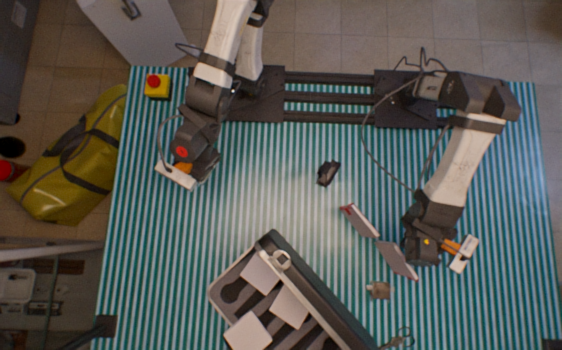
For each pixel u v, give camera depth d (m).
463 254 0.631
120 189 0.924
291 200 0.920
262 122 0.965
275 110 0.934
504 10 1.937
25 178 1.418
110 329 0.840
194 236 0.899
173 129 0.960
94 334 0.786
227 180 0.930
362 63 1.865
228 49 0.549
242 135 0.957
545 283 0.878
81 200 1.495
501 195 0.925
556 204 1.709
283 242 0.737
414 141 0.955
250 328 0.772
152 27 1.481
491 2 1.947
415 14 1.929
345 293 0.871
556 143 1.775
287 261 0.605
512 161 0.945
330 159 0.944
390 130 0.962
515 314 0.862
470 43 1.893
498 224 0.909
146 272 0.880
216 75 0.558
